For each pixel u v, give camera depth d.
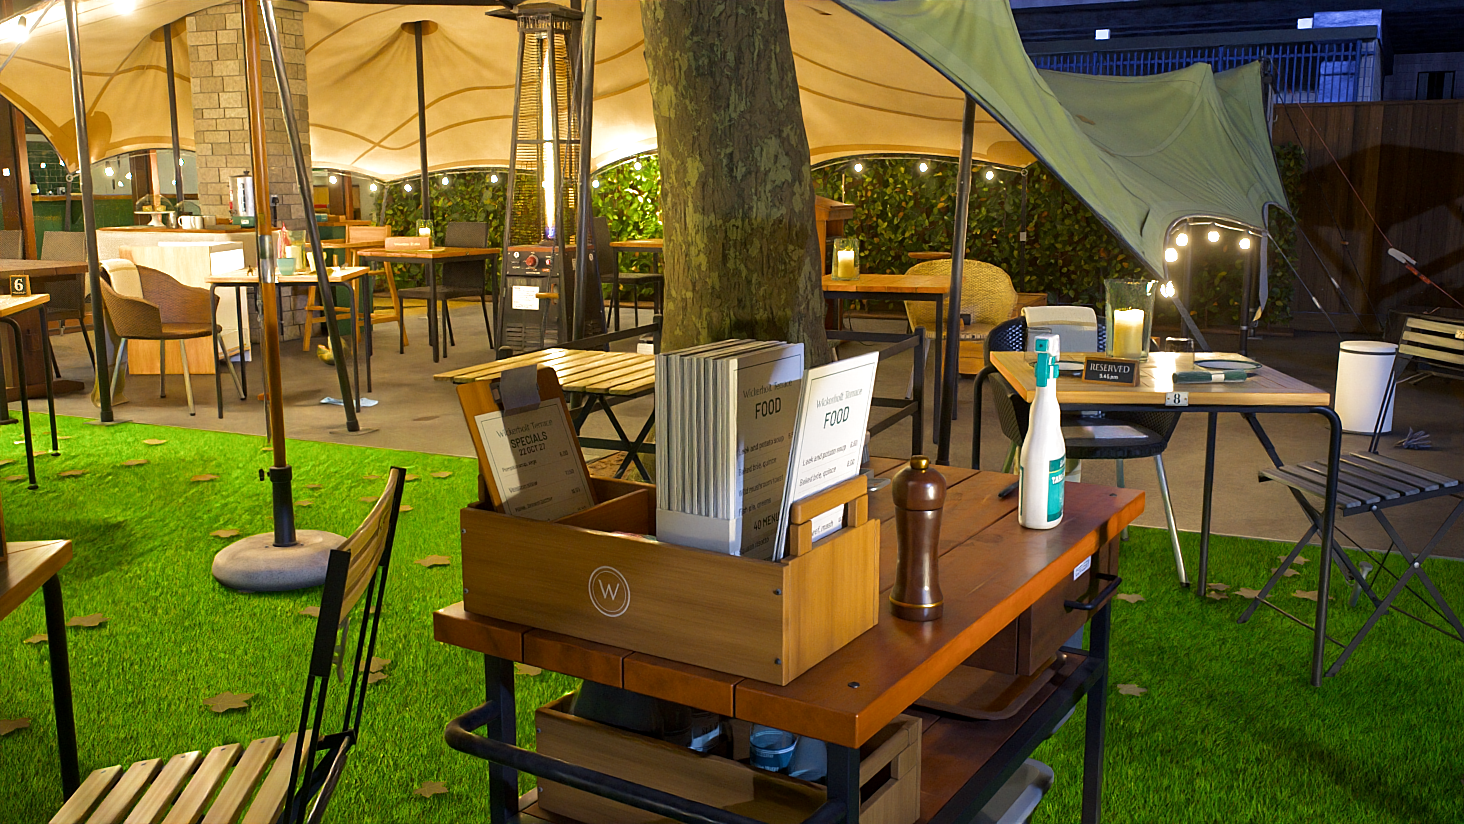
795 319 4.908
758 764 1.497
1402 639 3.518
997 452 5.865
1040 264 10.737
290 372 8.351
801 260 4.905
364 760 2.812
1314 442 6.059
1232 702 3.088
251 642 3.511
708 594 1.271
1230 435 6.229
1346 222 10.117
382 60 11.179
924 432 6.328
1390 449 5.900
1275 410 3.053
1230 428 6.401
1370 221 10.042
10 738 2.900
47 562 1.734
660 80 4.800
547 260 7.162
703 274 4.836
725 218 4.766
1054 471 1.771
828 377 1.245
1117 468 4.330
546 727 1.514
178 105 10.262
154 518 4.782
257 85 3.858
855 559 1.350
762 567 1.232
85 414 6.889
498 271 13.075
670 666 1.293
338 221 10.307
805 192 4.912
